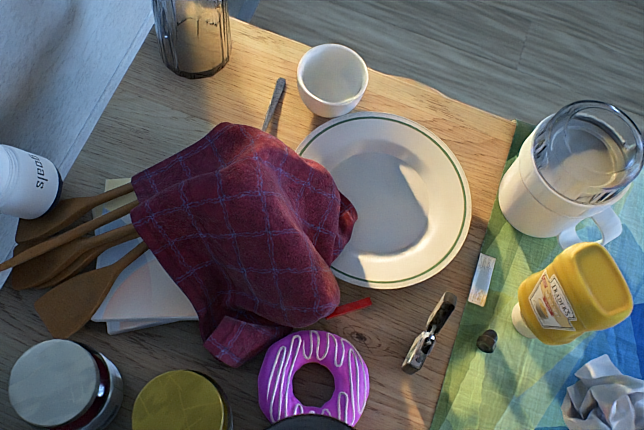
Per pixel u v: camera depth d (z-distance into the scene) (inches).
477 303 26.03
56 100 32.54
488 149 28.89
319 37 73.89
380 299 25.90
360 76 27.71
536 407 24.96
